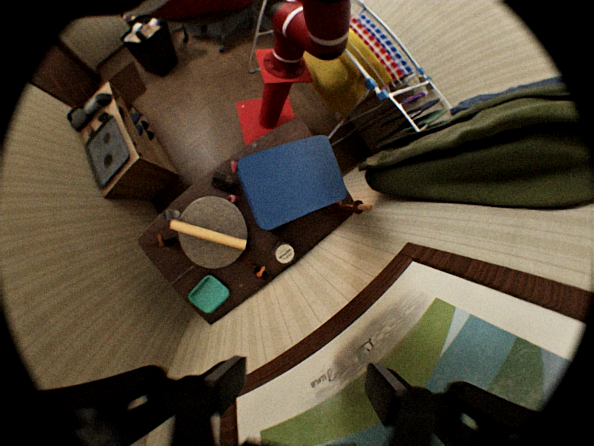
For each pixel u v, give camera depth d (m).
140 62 0.655
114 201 0.601
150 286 0.586
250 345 0.330
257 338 0.341
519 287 0.079
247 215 0.514
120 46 0.552
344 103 0.792
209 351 0.382
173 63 0.854
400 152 0.326
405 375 0.120
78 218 0.327
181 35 0.822
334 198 0.458
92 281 0.301
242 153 0.486
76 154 0.360
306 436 0.106
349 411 0.117
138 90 0.837
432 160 0.265
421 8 0.251
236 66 1.071
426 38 0.384
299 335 0.286
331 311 0.296
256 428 0.134
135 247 0.627
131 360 0.274
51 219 0.192
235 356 0.081
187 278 0.481
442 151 0.239
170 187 1.090
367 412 0.106
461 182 0.249
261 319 0.400
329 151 0.439
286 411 0.148
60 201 0.245
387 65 0.519
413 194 0.382
